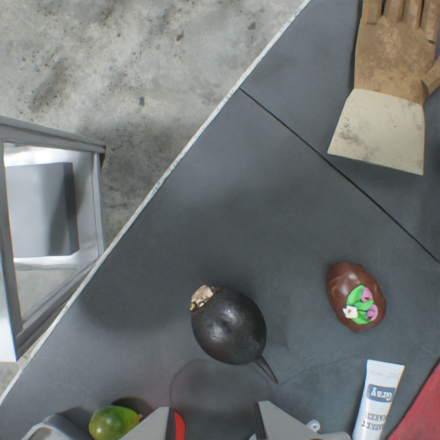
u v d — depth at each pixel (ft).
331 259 1.798
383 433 1.921
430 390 1.883
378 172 1.757
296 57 1.687
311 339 1.842
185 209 1.752
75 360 1.822
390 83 1.618
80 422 1.863
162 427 0.468
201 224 1.762
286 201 1.761
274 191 1.754
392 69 1.607
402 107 1.642
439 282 1.830
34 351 1.812
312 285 1.810
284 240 1.781
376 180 1.761
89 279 1.779
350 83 1.706
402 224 1.789
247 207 1.759
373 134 1.658
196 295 1.663
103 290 1.785
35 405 1.846
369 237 1.792
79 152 4.435
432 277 1.825
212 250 1.777
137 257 1.772
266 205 1.761
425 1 1.611
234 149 1.728
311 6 1.660
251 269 1.793
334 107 1.717
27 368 1.821
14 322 2.298
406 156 1.679
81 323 1.801
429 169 1.762
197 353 1.833
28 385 1.832
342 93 1.711
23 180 4.127
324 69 1.696
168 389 1.852
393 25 1.593
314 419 1.895
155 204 1.746
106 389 1.844
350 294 1.676
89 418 1.861
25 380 1.829
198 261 1.781
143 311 1.802
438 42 1.692
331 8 1.663
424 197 1.777
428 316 1.849
